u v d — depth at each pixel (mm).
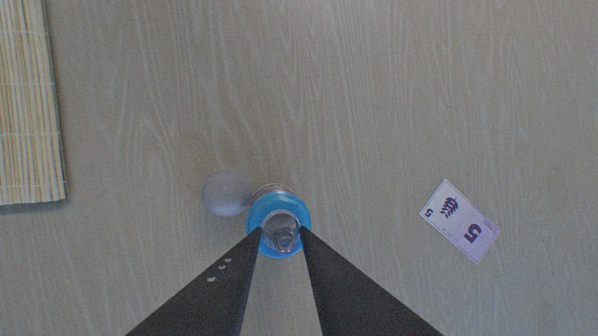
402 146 299
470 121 314
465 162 314
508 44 323
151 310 253
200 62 258
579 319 348
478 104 316
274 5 271
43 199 224
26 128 225
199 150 259
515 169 327
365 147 291
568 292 344
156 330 65
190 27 256
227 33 263
